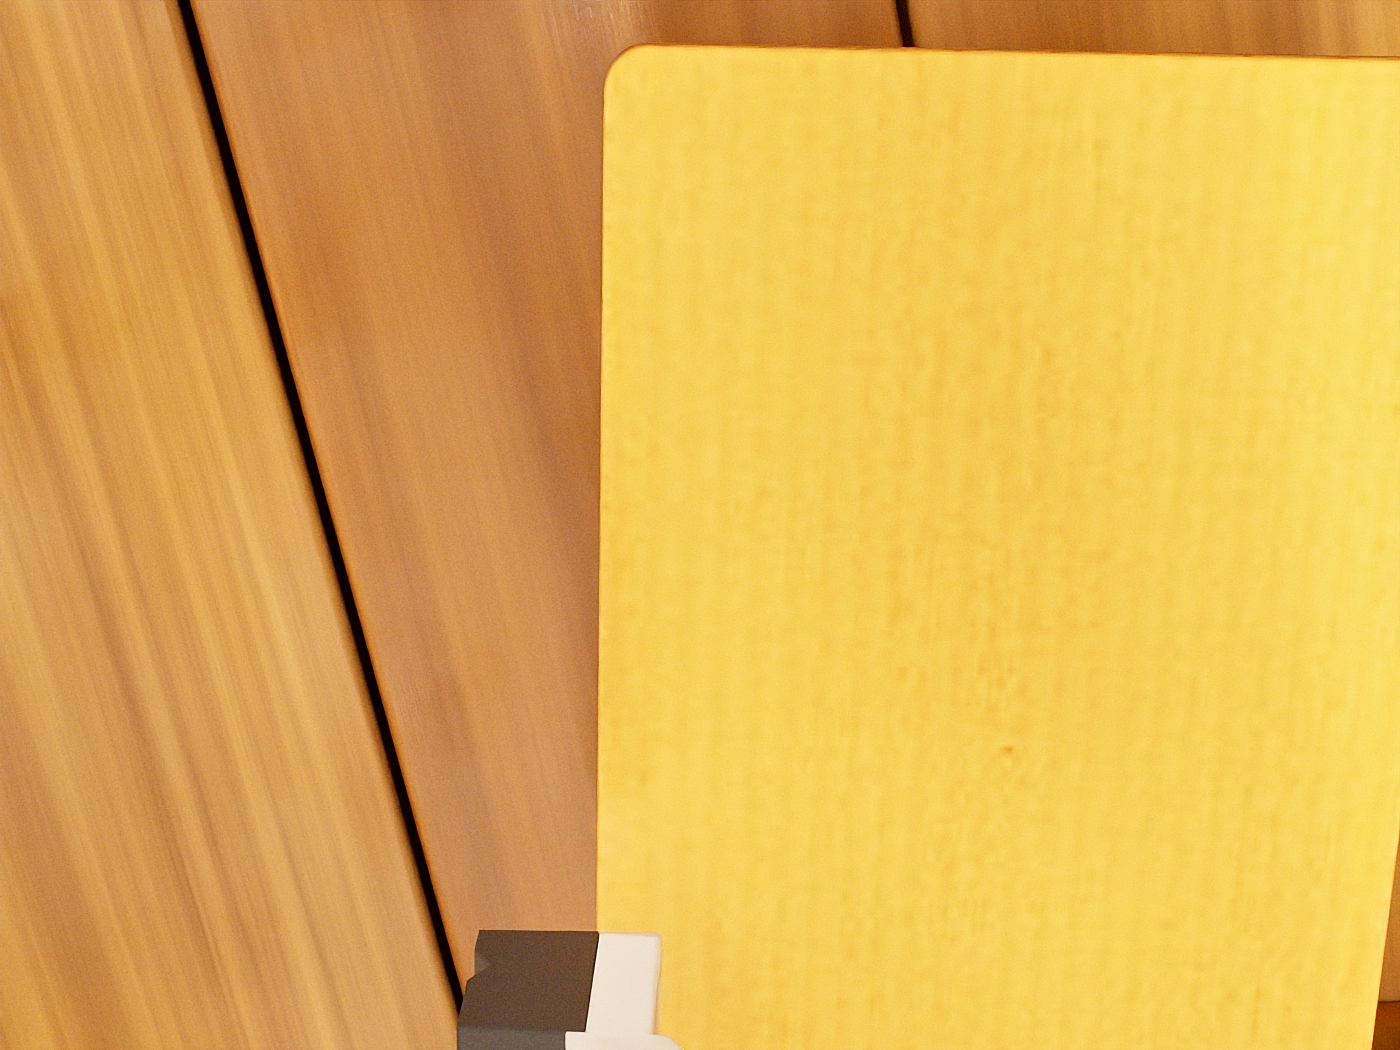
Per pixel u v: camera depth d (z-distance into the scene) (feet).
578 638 0.892
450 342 0.852
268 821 0.907
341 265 0.840
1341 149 0.635
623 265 0.634
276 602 0.879
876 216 0.633
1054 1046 0.720
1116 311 0.646
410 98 0.822
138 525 0.866
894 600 0.670
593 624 0.890
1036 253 0.639
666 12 0.818
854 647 0.674
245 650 0.884
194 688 0.888
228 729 0.894
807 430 0.652
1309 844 0.703
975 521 0.663
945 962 0.708
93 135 0.819
